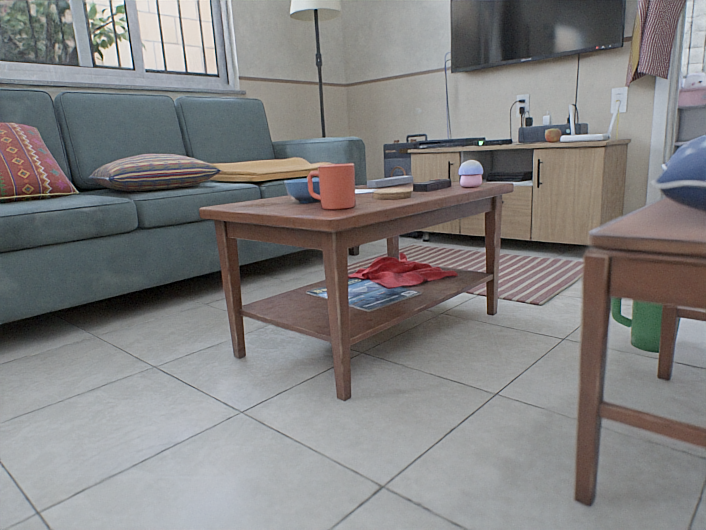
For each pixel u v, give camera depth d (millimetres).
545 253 2455
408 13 3092
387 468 890
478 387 1164
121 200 1685
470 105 2942
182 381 1281
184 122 2418
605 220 2252
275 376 1277
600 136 2157
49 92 2213
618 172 2312
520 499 796
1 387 1299
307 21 3225
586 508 770
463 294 1872
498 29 2656
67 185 1751
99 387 1268
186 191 1865
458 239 2921
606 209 2245
